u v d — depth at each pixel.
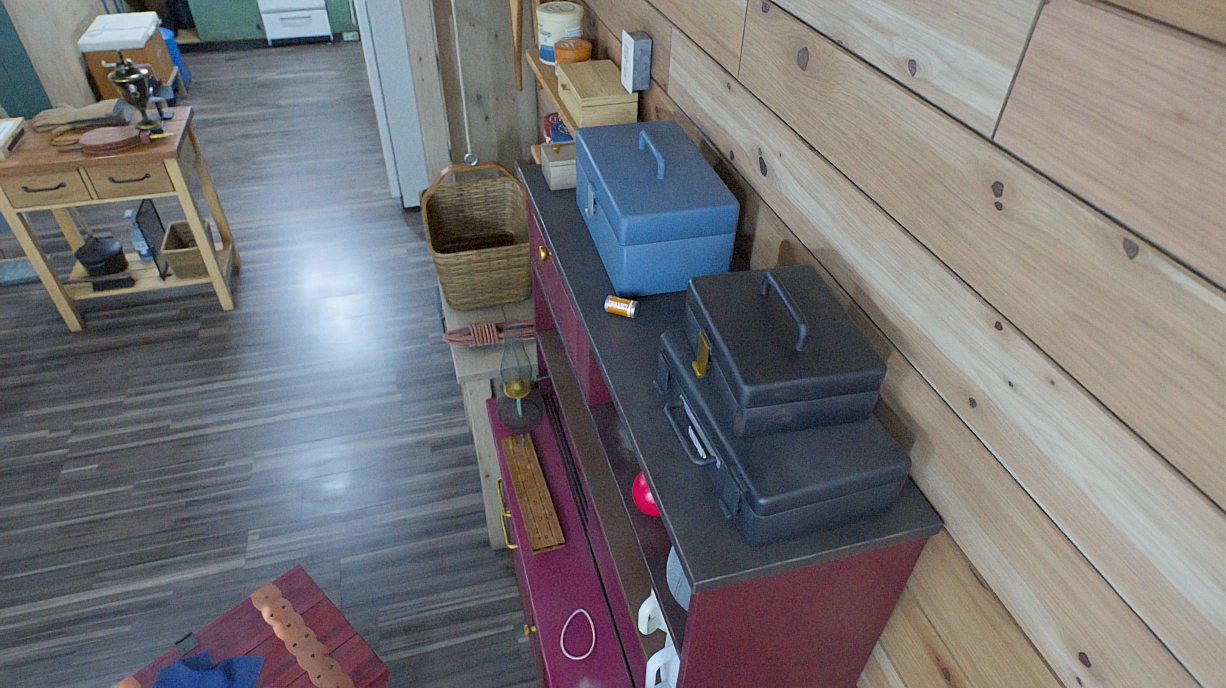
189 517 2.563
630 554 1.313
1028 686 0.774
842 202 0.959
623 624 1.442
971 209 0.738
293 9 6.076
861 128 0.893
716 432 0.850
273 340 3.298
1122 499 0.625
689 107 1.409
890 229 0.871
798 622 0.943
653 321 1.143
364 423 2.912
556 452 1.790
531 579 1.524
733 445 0.828
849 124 0.915
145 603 2.312
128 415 2.936
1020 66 0.657
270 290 3.586
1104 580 0.660
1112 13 0.564
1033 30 0.637
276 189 4.358
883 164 0.863
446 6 2.617
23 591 2.341
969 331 0.770
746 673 1.000
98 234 3.962
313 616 1.718
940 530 0.875
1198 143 0.518
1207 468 0.549
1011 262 0.699
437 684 2.124
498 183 2.329
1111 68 0.571
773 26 1.054
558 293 1.388
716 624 0.887
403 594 2.343
